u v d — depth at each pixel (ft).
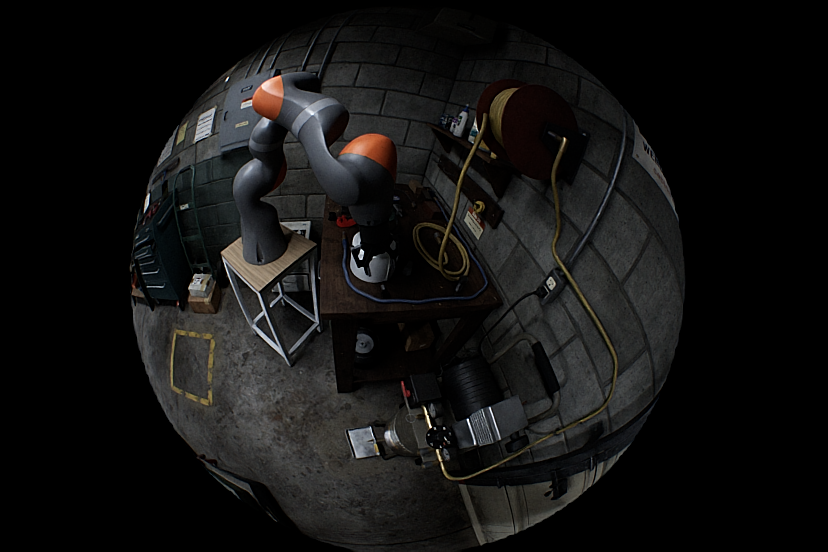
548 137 1.306
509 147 1.407
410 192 4.330
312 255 3.472
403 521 2.208
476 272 3.072
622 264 1.233
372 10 1.049
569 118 1.154
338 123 1.300
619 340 1.214
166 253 2.793
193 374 3.005
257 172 2.050
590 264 1.615
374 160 1.321
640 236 0.980
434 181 4.705
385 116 3.893
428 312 2.511
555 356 1.992
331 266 2.555
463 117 2.673
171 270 3.134
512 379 2.608
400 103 3.697
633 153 0.731
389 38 2.224
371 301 2.357
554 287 1.922
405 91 3.482
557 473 1.192
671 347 0.418
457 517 2.330
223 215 4.270
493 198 2.978
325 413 3.837
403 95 3.553
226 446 2.239
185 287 4.415
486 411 1.640
